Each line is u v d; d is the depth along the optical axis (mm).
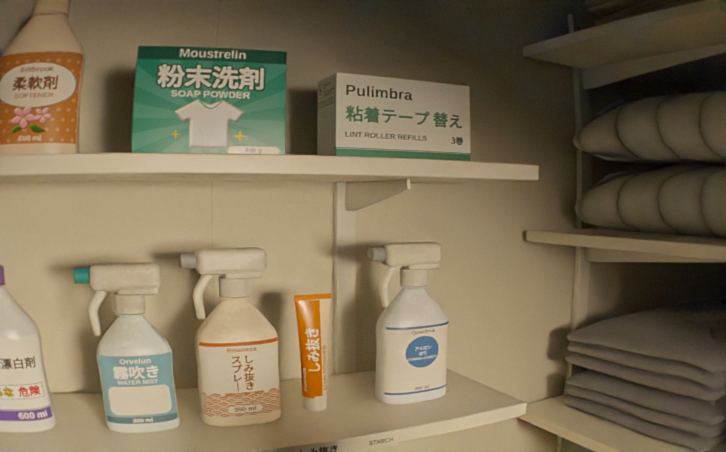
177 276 718
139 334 552
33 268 642
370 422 613
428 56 846
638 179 810
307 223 785
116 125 676
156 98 527
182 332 724
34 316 643
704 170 764
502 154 909
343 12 787
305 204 782
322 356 650
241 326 590
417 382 672
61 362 659
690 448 659
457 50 866
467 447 919
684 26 633
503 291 924
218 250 588
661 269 1096
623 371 786
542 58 901
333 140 628
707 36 655
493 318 920
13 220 628
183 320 724
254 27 738
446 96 674
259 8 738
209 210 731
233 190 742
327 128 643
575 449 1033
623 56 838
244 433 572
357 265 818
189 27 703
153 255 705
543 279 958
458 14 864
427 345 675
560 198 964
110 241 682
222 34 721
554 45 828
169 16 690
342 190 787
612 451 721
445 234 873
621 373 788
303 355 646
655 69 804
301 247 784
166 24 690
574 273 985
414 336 667
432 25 846
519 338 945
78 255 666
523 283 940
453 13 860
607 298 1029
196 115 543
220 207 737
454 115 680
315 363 646
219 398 580
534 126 933
